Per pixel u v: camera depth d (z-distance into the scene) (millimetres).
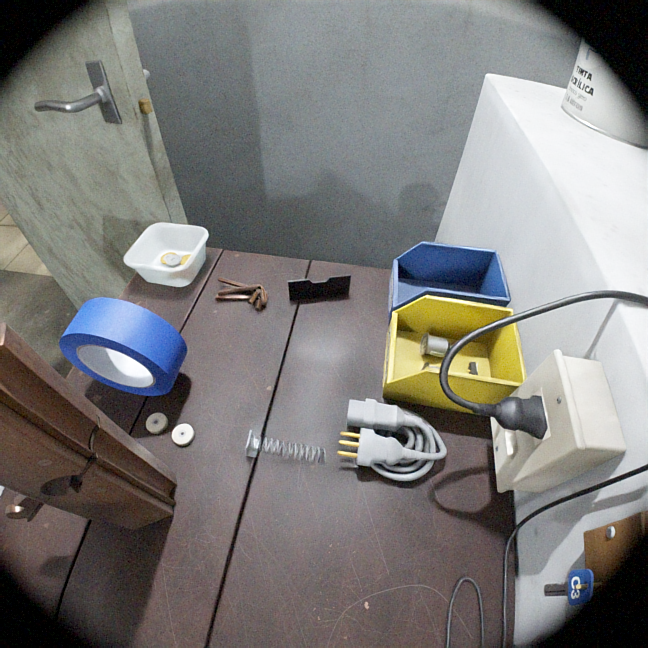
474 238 566
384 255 954
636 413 187
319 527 298
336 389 383
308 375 394
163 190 568
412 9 514
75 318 309
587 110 417
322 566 278
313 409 369
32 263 1750
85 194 690
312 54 603
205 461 334
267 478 325
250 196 883
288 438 349
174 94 702
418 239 892
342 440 323
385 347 418
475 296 376
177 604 257
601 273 241
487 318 383
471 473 325
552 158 352
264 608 258
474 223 575
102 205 689
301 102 679
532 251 359
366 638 243
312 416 364
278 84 657
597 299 243
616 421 199
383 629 247
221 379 391
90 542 284
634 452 181
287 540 291
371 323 442
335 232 924
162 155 536
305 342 423
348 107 671
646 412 178
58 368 1338
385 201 824
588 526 206
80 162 613
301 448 326
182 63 647
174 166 848
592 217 282
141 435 350
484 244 515
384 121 679
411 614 253
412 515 303
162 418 354
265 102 690
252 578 272
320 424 358
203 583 268
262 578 272
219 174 847
